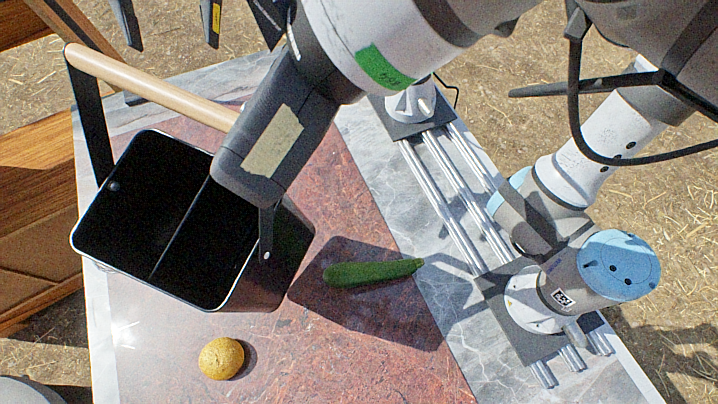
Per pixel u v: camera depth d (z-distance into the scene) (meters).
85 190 0.624
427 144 0.665
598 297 0.334
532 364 0.481
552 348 0.485
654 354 1.216
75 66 0.238
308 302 0.535
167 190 0.371
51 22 0.655
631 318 1.270
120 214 0.327
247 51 1.891
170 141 0.333
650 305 1.292
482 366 0.499
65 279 1.179
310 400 0.475
